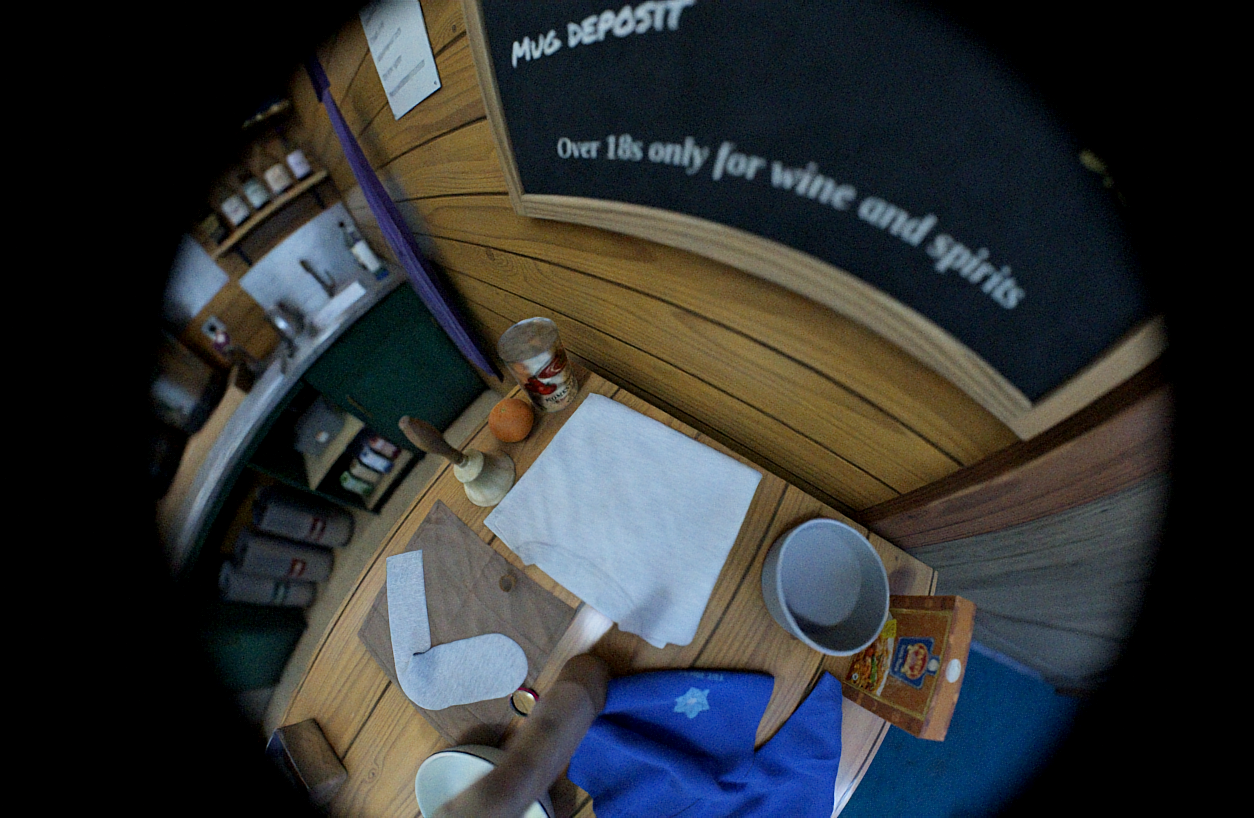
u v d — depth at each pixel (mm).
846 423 249
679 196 156
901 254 107
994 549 364
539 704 109
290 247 496
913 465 226
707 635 248
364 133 222
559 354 316
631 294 288
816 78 63
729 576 280
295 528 692
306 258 589
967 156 51
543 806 111
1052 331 66
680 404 415
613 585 268
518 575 271
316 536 812
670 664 233
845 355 197
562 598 263
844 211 110
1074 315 52
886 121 63
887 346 167
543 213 221
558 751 79
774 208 132
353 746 114
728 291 219
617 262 260
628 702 188
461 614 241
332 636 188
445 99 147
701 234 168
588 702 137
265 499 581
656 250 224
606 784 156
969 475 171
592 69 96
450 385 1267
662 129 120
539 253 311
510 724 185
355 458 990
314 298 709
